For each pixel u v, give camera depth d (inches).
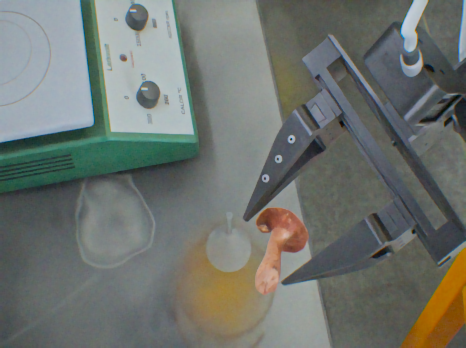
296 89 79.40
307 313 33.83
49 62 33.28
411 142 20.15
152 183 36.05
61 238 34.98
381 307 71.00
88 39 35.07
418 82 17.21
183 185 36.03
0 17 34.12
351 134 22.30
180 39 36.93
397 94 17.50
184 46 38.85
